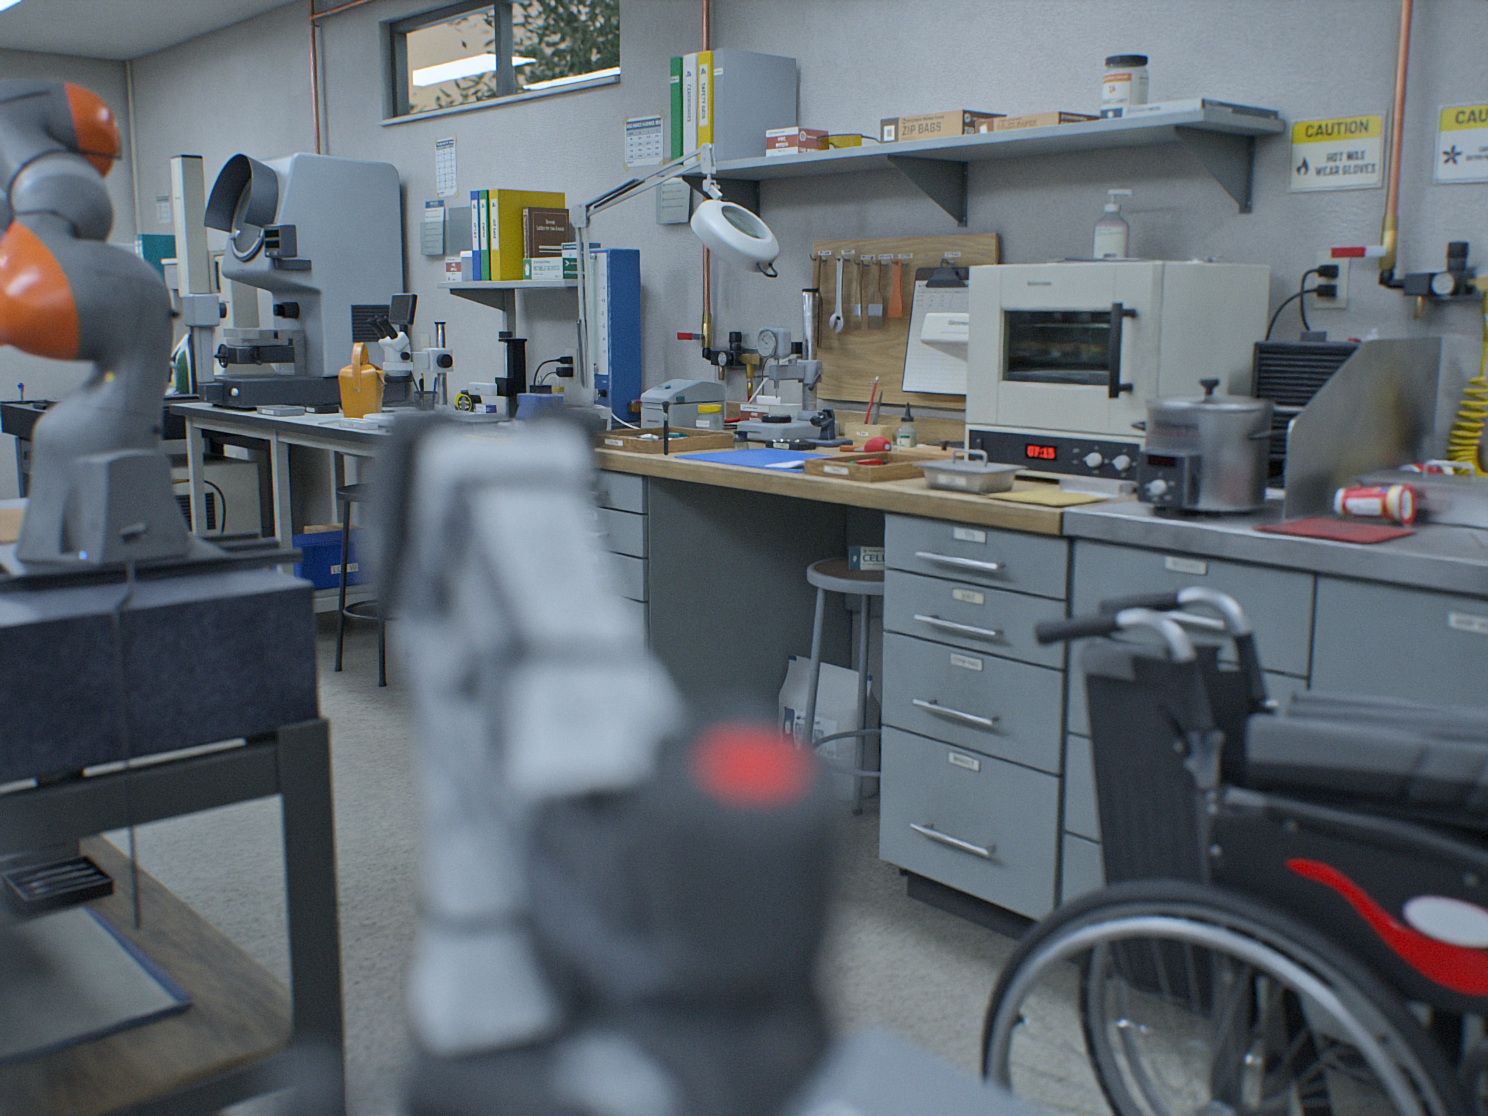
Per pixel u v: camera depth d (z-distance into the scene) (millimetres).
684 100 4017
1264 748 1672
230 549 2260
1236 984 1722
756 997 408
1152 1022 2630
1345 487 2643
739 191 4209
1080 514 2589
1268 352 2875
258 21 6634
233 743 4282
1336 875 1615
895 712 3030
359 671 5117
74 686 1861
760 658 3933
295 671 2054
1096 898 1764
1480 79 2731
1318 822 1613
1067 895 2742
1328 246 2986
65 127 2286
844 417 4058
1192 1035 2584
